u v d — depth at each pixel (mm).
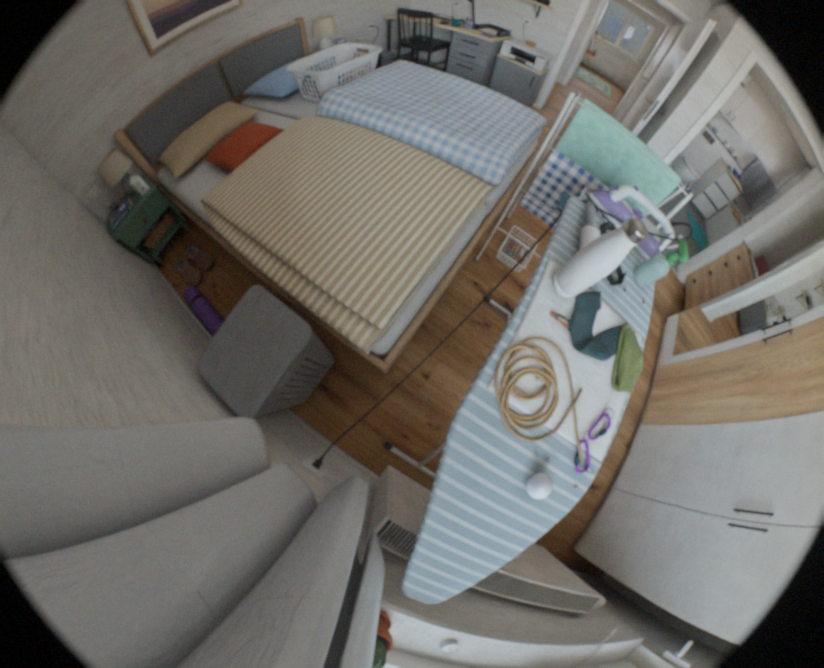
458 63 1719
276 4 778
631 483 1025
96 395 280
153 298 971
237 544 202
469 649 285
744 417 475
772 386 344
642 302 544
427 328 1412
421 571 383
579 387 483
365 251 821
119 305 605
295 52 1257
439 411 1311
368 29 1559
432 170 923
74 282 386
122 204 933
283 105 1211
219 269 1453
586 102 564
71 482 72
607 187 792
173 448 237
